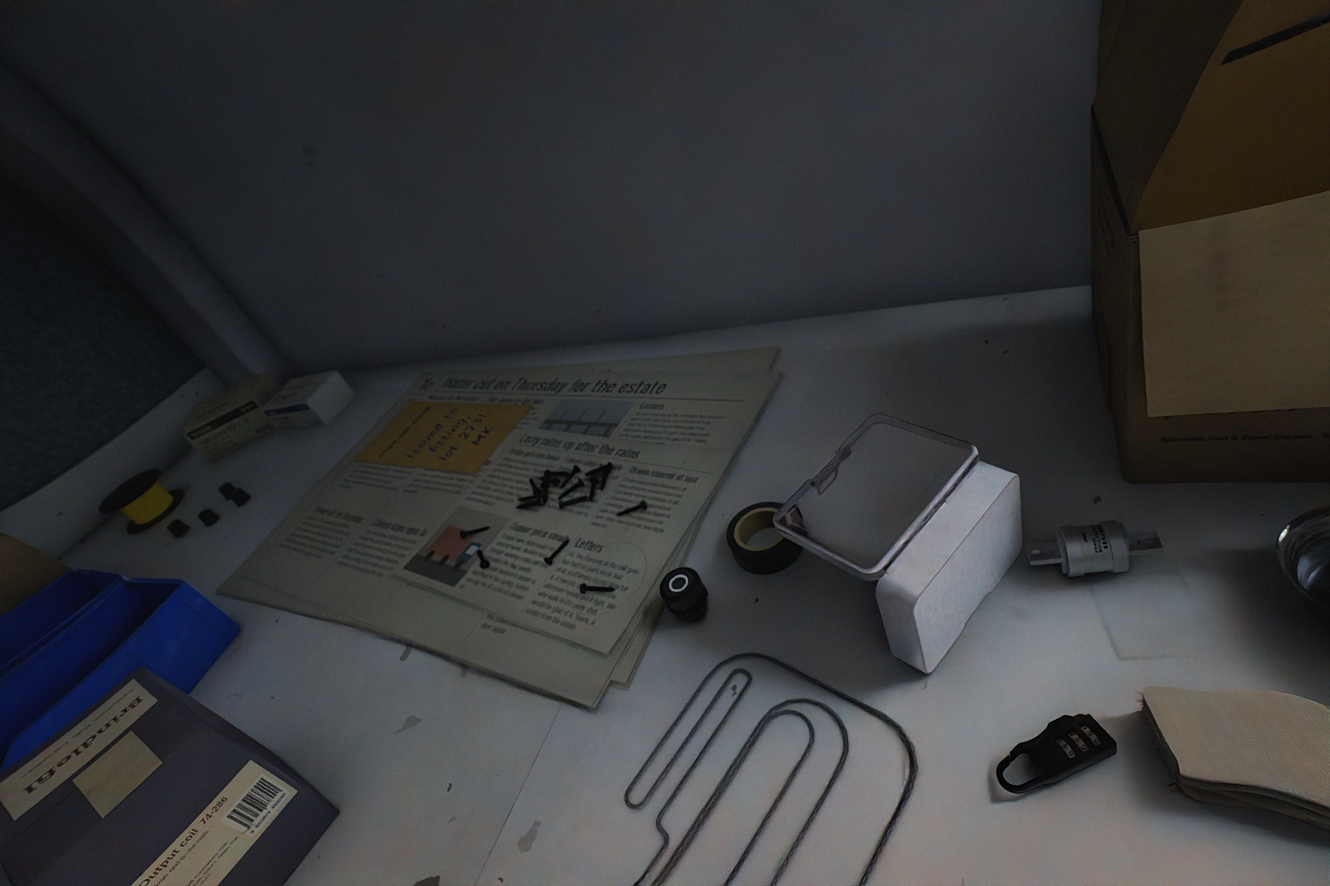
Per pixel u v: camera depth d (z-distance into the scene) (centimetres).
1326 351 31.9
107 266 101.7
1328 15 45.6
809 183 62.1
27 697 62.4
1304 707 30.8
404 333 97.9
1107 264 42.6
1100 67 45.0
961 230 60.1
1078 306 57.7
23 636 71.3
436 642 55.2
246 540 80.2
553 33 61.1
